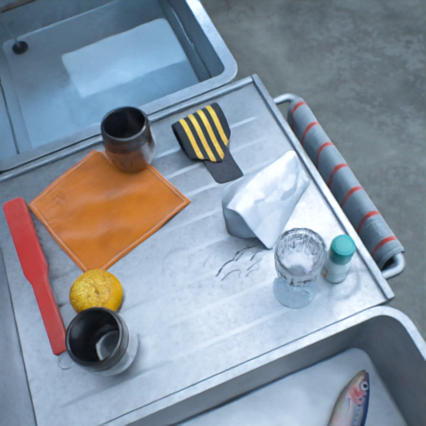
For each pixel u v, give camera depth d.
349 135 1.721
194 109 0.806
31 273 0.666
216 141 0.747
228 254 0.680
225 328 0.632
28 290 0.693
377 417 0.758
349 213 0.756
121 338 0.555
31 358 0.646
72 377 0.628
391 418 0.755
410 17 1.941
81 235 0.717
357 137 1.713
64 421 0.604
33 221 0.745
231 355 0.616
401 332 0.617
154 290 0.669
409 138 1.685
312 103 1.806
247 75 1.909
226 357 0.615
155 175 0.754
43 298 0.647
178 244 0.696
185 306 0.653
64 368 0.607
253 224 0.643
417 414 0.685
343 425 0.729
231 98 0.807
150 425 0.679
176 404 0.602
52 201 0.756
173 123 0.746
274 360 0.603
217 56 0.907
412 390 0.665
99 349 0.633
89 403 0.610
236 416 0.784
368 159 1.667
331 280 0.632
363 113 1.757
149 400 0.603
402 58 1.851
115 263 0.695
